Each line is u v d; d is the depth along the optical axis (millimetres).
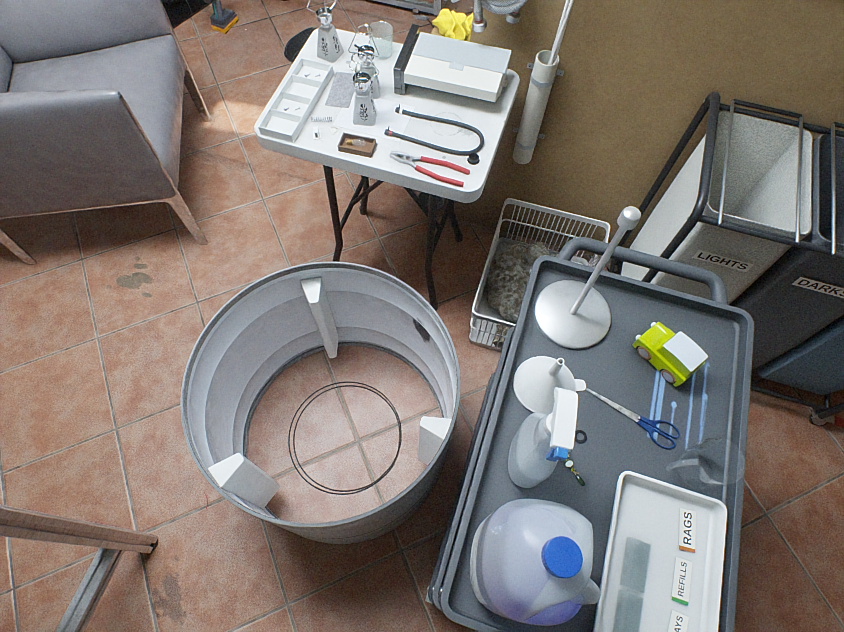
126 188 1750
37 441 1767
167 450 1756
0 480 1712
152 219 2155
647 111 1475
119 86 1791
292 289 1519
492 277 1970
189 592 1577
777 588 1589
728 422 980
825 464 1747
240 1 2747
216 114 2405
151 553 1622
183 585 1585
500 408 988
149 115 1782
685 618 839
